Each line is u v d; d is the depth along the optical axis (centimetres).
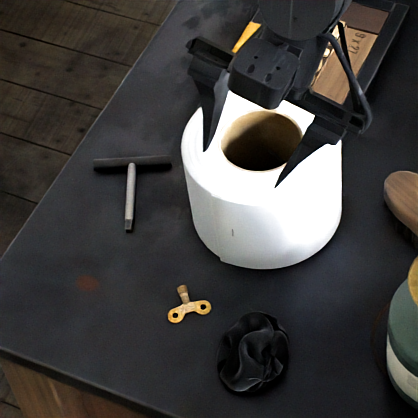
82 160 126.2
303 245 113.1
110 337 111.7
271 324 107.7
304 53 98.4
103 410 126.8
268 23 91.9
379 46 130.3
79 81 261.9
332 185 110.4
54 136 252.1
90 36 270.8
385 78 129.3
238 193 107.6
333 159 109.1
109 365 109.7
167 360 109.4
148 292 114.5
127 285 115.3
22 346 112.0
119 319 112.8
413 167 121.0
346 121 101.0
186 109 129.4
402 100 127.0
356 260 114.4
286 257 113.6
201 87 102.5
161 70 133.6
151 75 133.2
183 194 121.8
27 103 259.1
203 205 111.2
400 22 132.4
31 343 112.1
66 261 117.9
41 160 248.1
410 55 131.2
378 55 129.4
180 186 122.5
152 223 119.8
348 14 134.0
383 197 119.0
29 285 116.4
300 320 110.8
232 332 107.1
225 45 135.1
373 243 115.5
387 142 123.5
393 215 116.3
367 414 103.9
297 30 91.4
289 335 109.8
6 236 236.2
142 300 114.0
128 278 115.8
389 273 113.1
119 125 128.8
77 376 109.3
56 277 116.7
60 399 122.0
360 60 129.2
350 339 108.9
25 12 278.2
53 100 258.9
